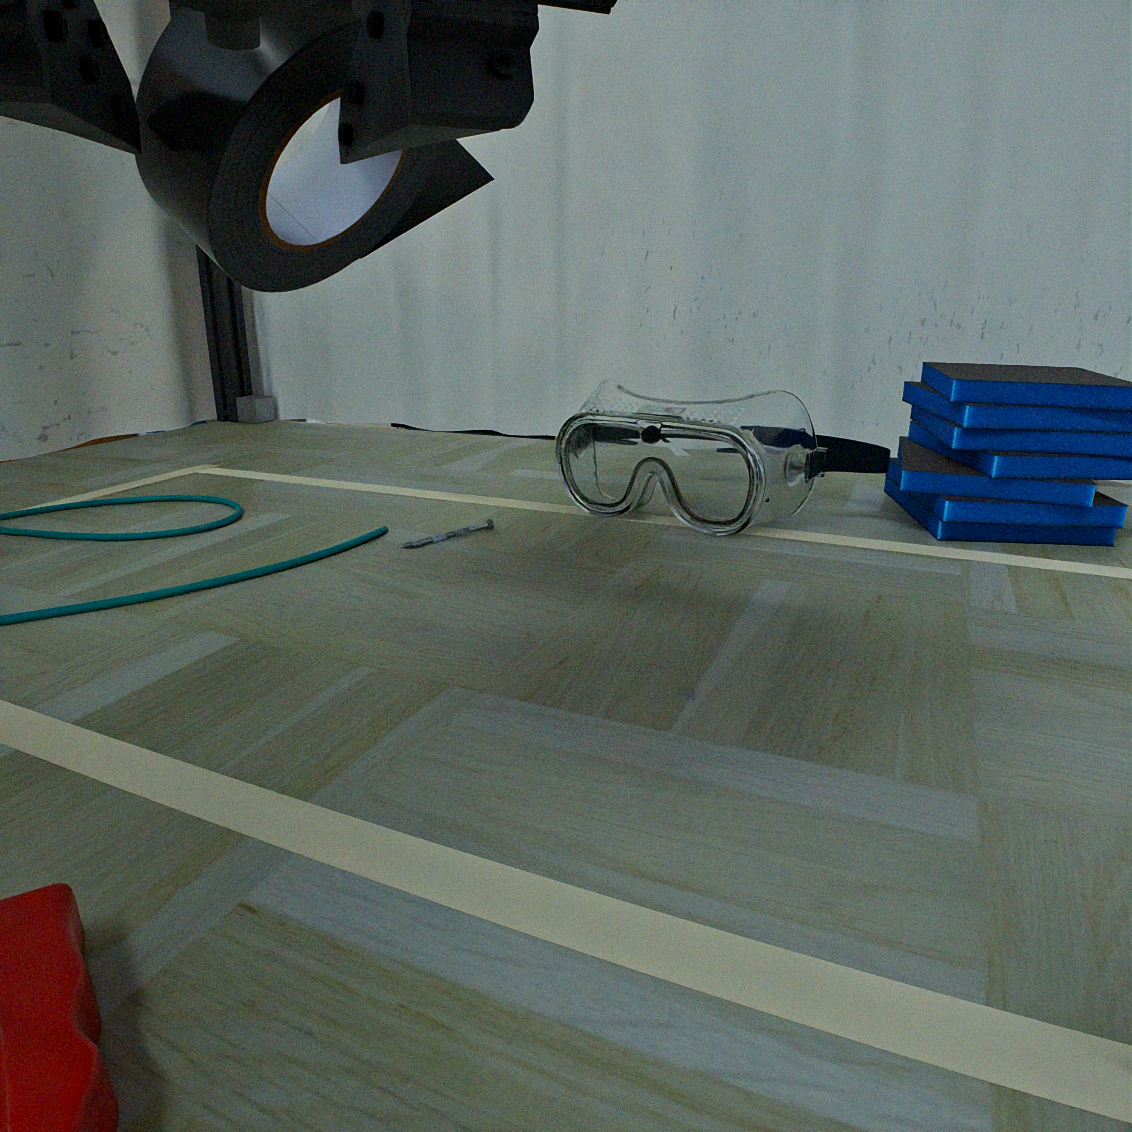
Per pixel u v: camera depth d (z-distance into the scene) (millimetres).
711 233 647
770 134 622
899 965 163
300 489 567
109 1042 145
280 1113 133
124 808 214
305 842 202
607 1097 136
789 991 157
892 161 590
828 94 583
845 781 227
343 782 227
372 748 244
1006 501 429
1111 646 312
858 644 316
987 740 247
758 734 252
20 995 135
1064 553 426
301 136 777
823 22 575
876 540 448
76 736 249
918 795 220
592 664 300
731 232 649
